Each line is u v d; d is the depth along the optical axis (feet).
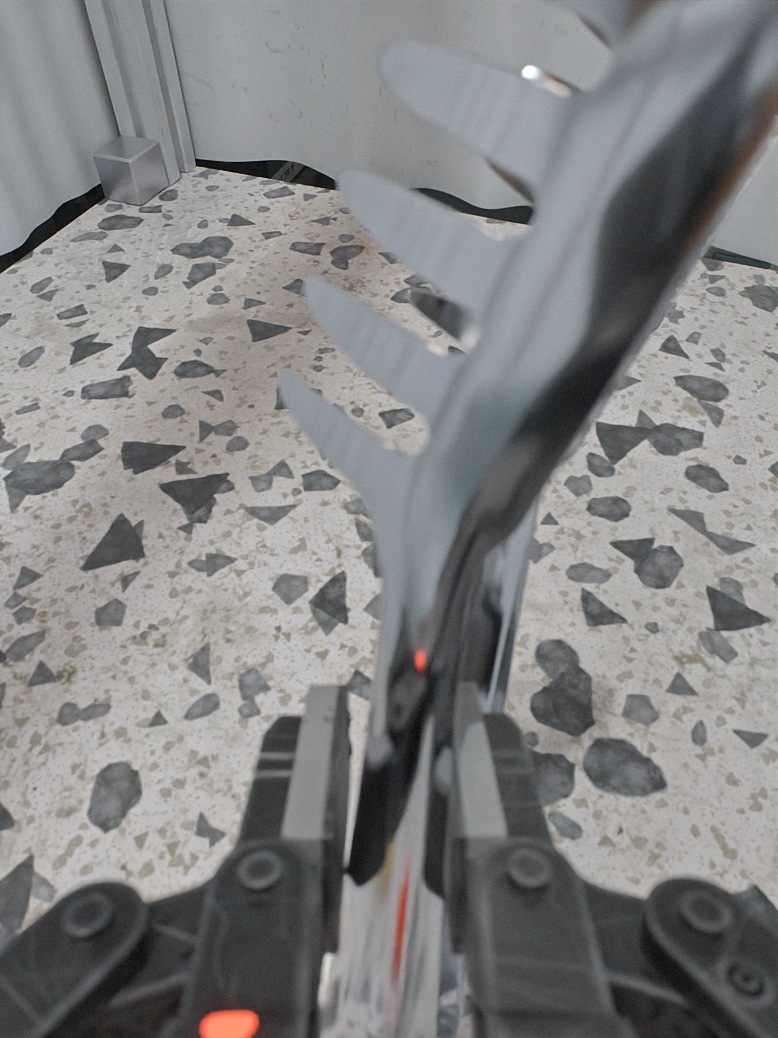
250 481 1.188
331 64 1.684
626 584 1.047
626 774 0.865
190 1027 0.204
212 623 1.009
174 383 1.356
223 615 1.017
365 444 0.269
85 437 1.260
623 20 0.182
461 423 0.246
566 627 1.000
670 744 0.889
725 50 0.177
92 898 0.257
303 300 1.535
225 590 1.045
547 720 0.911
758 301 1.523
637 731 0.900
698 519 1.127
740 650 0.974
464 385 0.240
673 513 1.136
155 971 0.253
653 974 0.249
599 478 1.187
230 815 0.837
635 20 0.181
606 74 0.189
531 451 0.242
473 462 0.250
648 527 1.117
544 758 0.879
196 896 0.282
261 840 0.288
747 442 1.240
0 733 0.904
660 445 1.237
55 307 1.526
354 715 0.917
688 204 0.195
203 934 0.248
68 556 1.088
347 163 1.819
